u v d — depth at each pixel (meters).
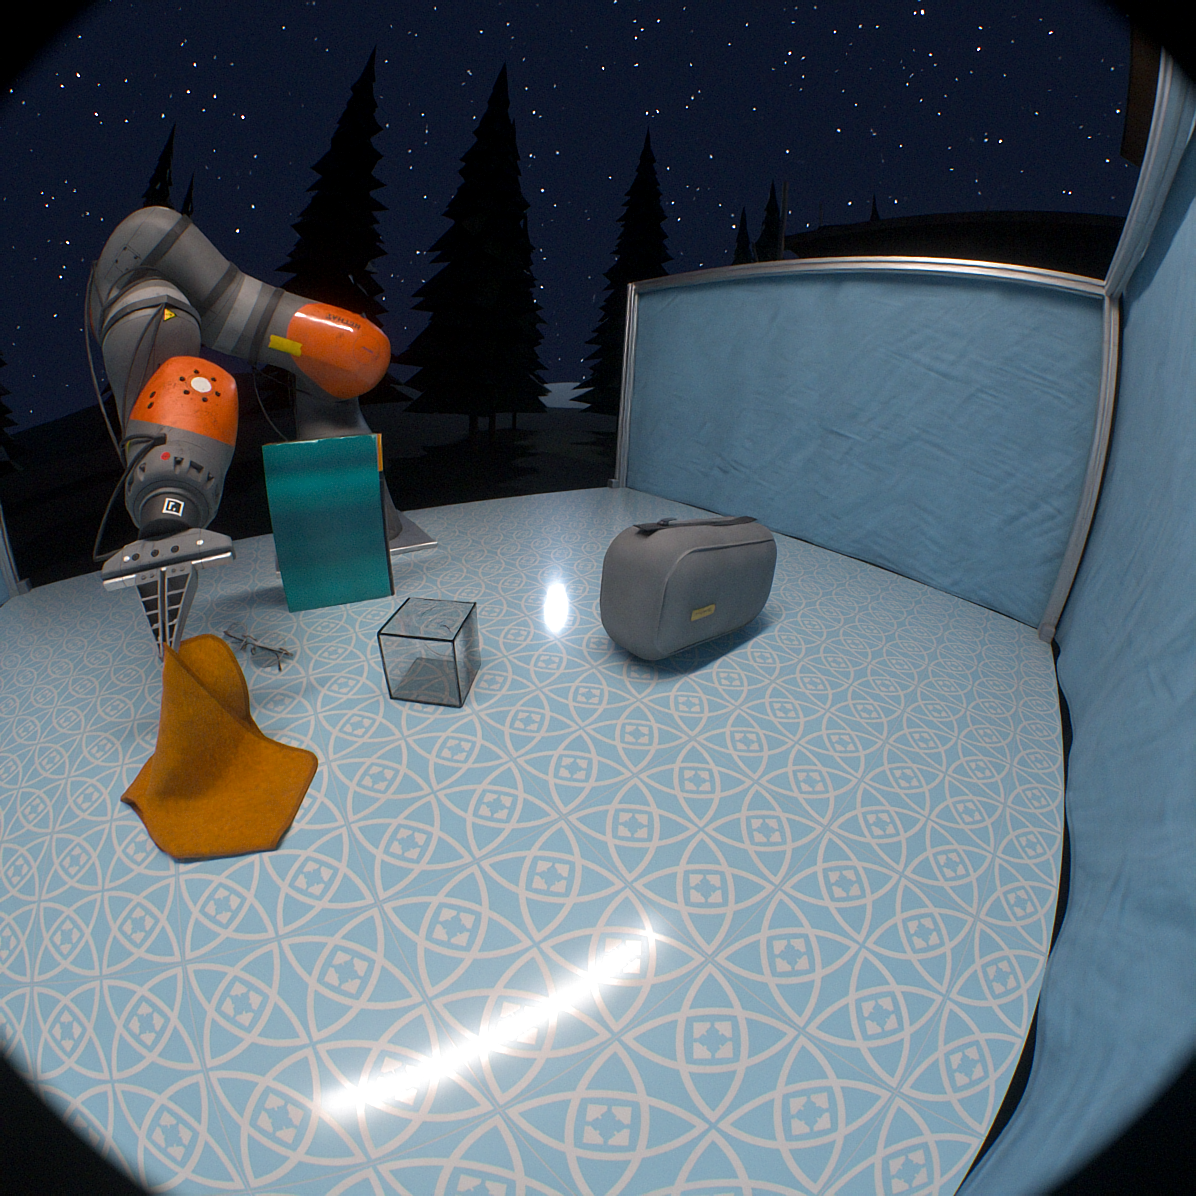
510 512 1.074
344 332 0.583
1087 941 0.094
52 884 0.097
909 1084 0.087
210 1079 0.061
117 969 0.084
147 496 0.243
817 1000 0.152
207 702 0.241
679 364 1.188
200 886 0.167
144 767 0.217
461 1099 0.102
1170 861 0.066
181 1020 0.083
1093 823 0.177
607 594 0.460
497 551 0.804
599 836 0.274
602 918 0.214
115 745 0.238
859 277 0.734
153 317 0.274
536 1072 0.122
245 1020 0.103
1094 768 0.213
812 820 0.282
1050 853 0.196
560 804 0.299
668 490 1.328
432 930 0.193
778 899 0.222
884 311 0.721
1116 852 0.126
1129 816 0.133
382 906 0.200
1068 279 0.379
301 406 0.682
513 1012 0.153
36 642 0.313
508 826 0.276
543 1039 0.140
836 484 0.917
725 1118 0.096
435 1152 0.072
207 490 0.289
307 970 0.147
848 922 0.197
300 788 0.269
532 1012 0.154
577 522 1.020
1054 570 0.558
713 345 1.091
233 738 0.266
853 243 2.030
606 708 0.411
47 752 0.187
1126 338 0.323
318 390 0.647
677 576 0.412
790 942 0.191
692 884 0.238
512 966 0.179
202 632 0.443
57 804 0.153
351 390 0.666
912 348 0.702
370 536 0.554
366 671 0.428
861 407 0.825
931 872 0.218
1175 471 0.184
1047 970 0.110
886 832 0.261
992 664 0.485
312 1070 0.094
